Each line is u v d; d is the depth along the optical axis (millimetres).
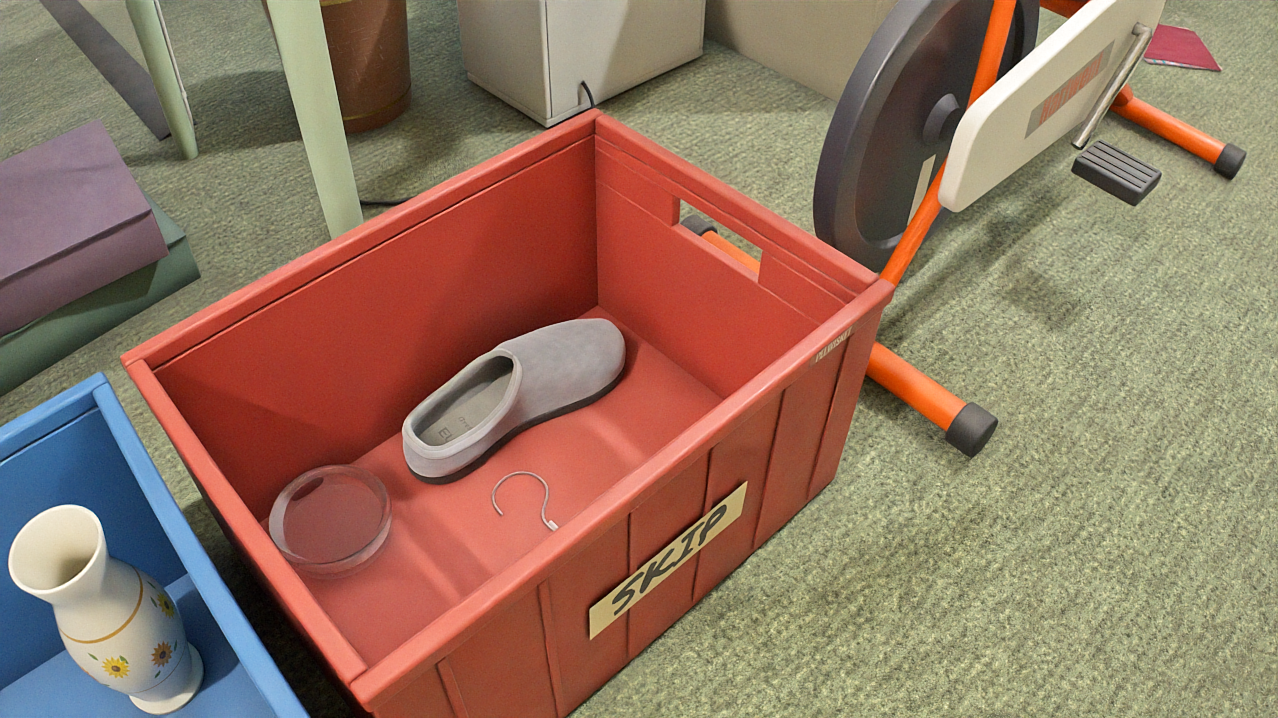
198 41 1601
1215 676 765
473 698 600
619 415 971
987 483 925
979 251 1184
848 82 812
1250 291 1140
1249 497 906
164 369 696
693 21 1458
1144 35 1010
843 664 789
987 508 903
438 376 950
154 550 782
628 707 761
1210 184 1312
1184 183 1311
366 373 869
